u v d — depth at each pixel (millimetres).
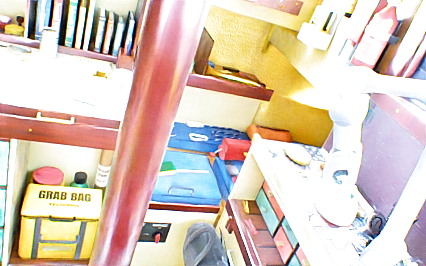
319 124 2450
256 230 1453
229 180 1777
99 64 1647
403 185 1163
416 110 1179
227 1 1649
